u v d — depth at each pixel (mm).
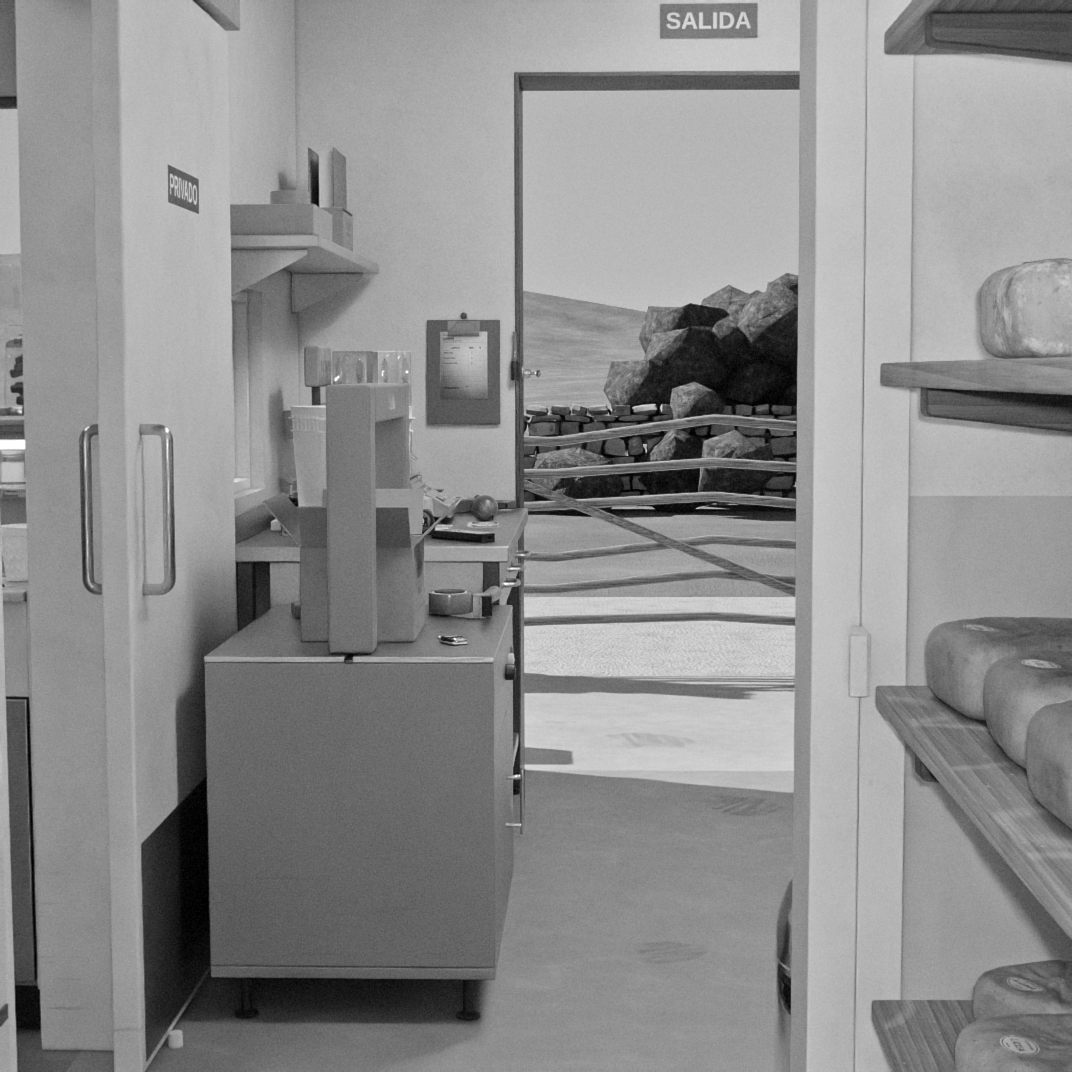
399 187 5968
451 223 5973
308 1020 3933
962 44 1581
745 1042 3798
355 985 4160
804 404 1994
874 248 1893
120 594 3502
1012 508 1918
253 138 5224
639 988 4136
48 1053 3738
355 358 5502
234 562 4506
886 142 1884
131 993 3567
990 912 1954
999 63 1880
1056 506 1916
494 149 5949
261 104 5347
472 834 3852
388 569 4023
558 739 6955
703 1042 3799
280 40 5666
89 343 3633
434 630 4217
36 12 3581
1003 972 1783
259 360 5377
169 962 3805
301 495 4895
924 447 1915
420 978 3881
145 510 3614
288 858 3867
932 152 1889
